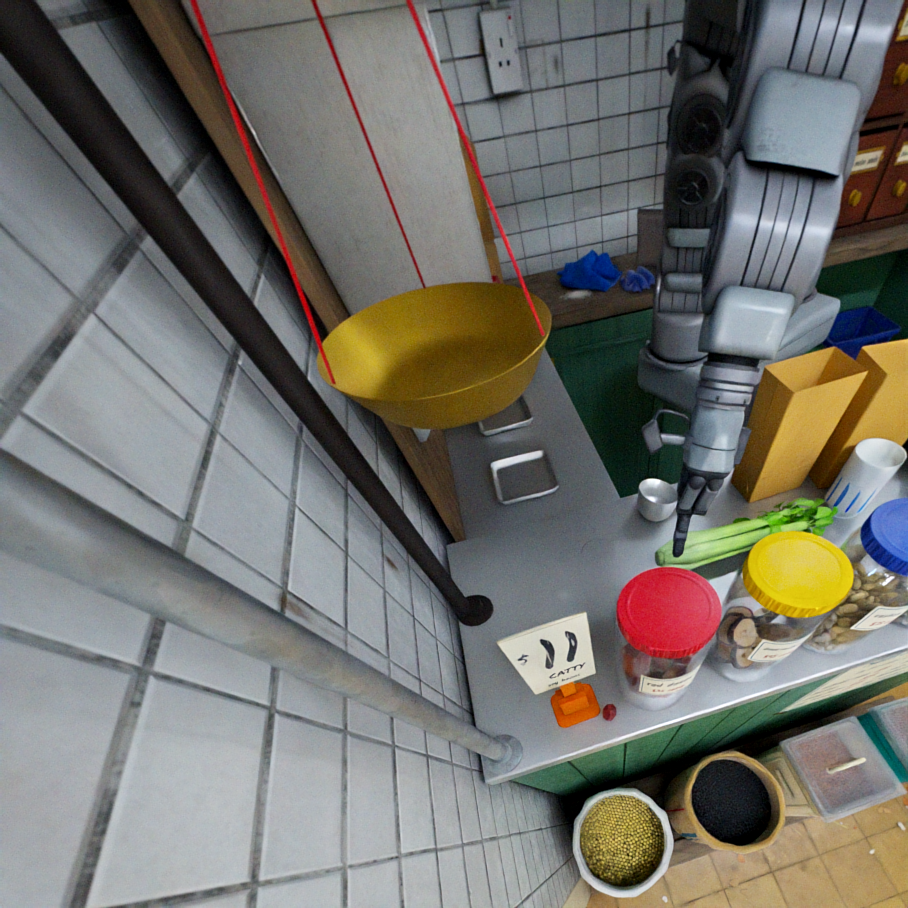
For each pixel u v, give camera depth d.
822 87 0.189
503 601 0.525
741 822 0.714
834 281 1.319
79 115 0.144
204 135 0.276
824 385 0.428
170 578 0.104
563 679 0.341
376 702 0.198
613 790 0.707
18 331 0.124
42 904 0.091
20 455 0.114
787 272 0.236
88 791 0.106
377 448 0.436
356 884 0.194
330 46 0.172
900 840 1.099
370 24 0.255
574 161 0.921
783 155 0.201
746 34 0.193
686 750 0.848
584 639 0.279
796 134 0.197
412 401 0.209
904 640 0.459
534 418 0.786
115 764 0.113
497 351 0.288
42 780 0.098
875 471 0.474
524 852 0.511
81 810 0.103
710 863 1.103
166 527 0.153
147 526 0.145
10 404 0.116
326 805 0.190
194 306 0.209
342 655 0.168
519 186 0.930
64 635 0.111
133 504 0.143
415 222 0.338
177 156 0.237
